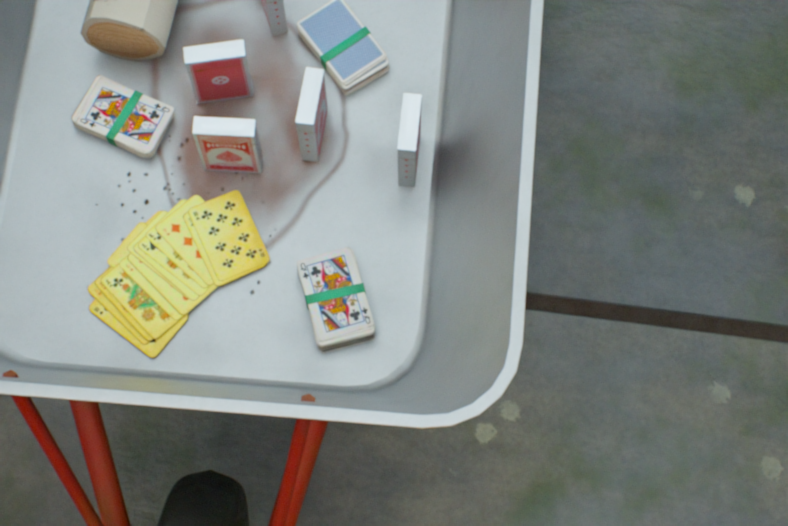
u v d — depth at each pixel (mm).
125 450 1896
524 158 1339
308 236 1558
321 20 1621
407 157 1508
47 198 1573
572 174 2015
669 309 1954
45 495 1878
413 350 1517
